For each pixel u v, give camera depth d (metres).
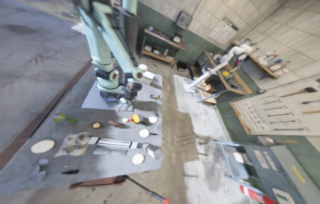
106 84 0.448
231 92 2.179
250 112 1.726
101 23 0.189
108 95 0.568
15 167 0.339
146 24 1.978
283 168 0.965
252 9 1.729
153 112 0.728
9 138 0.830
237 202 1.350
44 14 1.886
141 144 0.560
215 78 2.416
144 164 0.508
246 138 1.707
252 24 1.969
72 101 0.537
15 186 0.318
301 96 1.239
